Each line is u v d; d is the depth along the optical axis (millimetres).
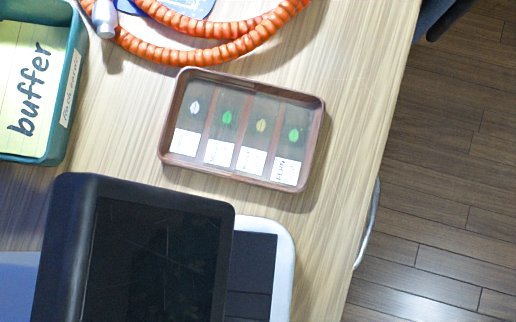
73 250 152
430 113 1266
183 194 189
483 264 1210
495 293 1200
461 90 1273
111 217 160
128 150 509
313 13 527
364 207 496
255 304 366
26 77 513
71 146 510
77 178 156
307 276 488
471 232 1221
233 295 367
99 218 156
